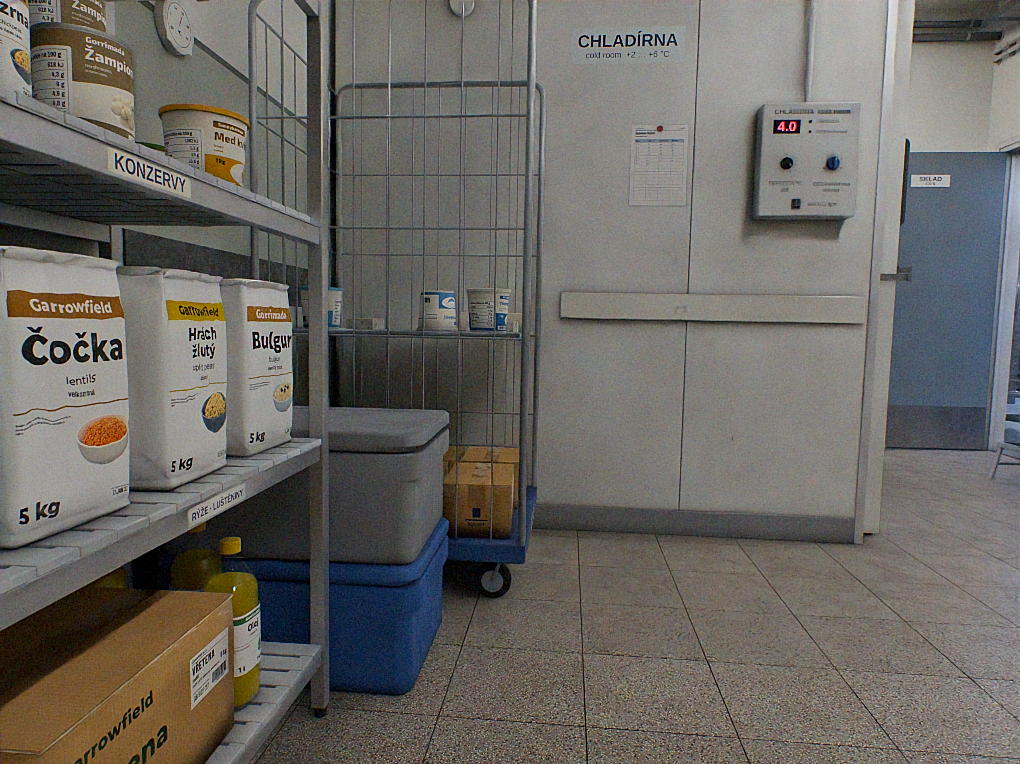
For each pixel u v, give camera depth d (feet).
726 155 8.065
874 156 7.910
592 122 8.179
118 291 2.515
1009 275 14.788
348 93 8.428
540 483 8.612
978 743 4.281
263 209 3.384
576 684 4.895
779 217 7.887
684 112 8.069
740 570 7.284
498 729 4.331
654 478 8.470
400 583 4.619
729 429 8.332
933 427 15.044
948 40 14.880
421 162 8.414
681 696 4.762
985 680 5.064
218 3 5.801
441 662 5.176
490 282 8.458
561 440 8.540
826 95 7.904
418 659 4.926
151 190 2.504
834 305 8.023
